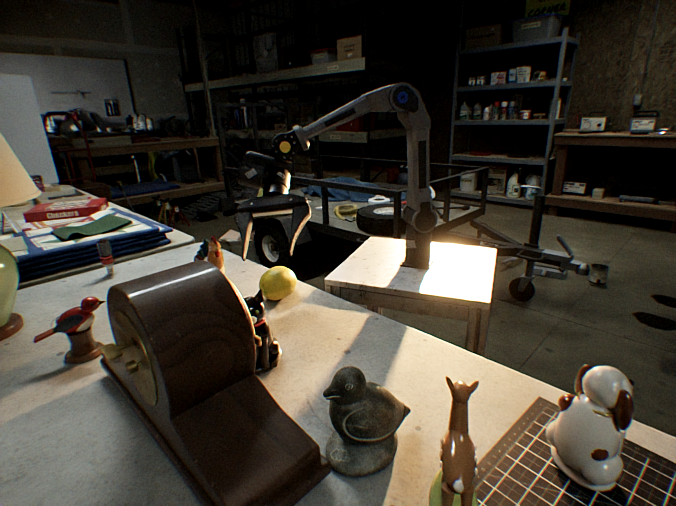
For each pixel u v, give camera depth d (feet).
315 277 9.281
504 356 6.125
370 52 16.034
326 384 1.964
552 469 1.455
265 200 2.644
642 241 10.935
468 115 15.767
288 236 8.467
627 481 1.400
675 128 12.339
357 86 21.084
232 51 28.193
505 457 1.511
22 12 19.869
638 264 9.405
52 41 20.949
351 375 1.400
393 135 18.014
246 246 2.468
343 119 2.743
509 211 14.485
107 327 2.570
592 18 13.067
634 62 12.612
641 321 6.964
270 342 2.063
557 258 6.855
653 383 5.433
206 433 1.385
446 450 1.227
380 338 2.344
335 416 1.434
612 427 1.313
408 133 2.951
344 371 1.417
